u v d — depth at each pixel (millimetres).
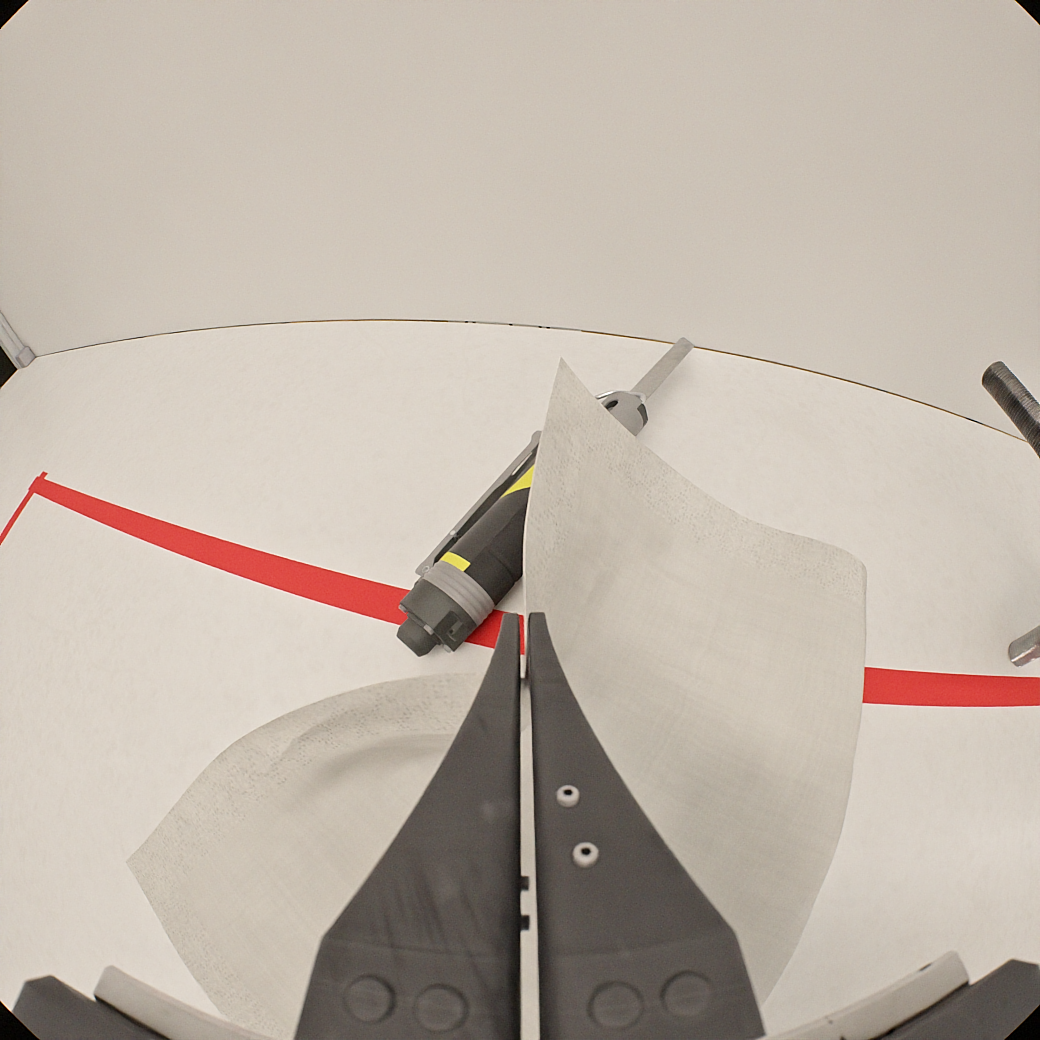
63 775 126
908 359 226
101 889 97
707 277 237
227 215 255
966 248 152
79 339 406
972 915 74
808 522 194
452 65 163
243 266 295
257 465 237
